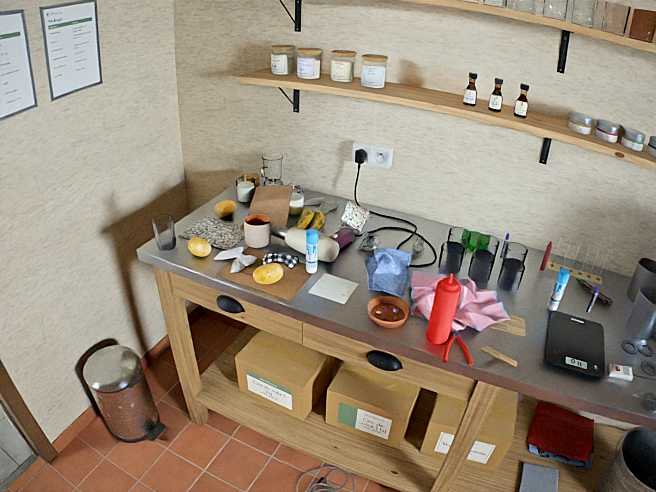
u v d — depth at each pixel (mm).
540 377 978
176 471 1655
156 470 1646
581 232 1367
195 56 1697
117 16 1388
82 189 1516
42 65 1186
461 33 1243
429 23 1270
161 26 1605
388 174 1596
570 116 1122
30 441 1516
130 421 1676
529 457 1527
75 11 1215
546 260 1334
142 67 1597
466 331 1116
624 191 1231
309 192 1751
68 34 1227
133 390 1627
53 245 1452
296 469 1712
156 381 2056
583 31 919
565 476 1434
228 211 1547
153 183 1866
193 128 1884
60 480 1522
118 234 1754
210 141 1877
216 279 1265
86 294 1661
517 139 1329
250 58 1601
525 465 1483
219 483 1630
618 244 1318
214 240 1426
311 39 1464
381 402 1535
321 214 1526
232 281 1260
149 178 1835
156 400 1959
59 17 1169
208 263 1328
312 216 1507
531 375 985
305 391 1611
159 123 1790
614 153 1030
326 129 1616
